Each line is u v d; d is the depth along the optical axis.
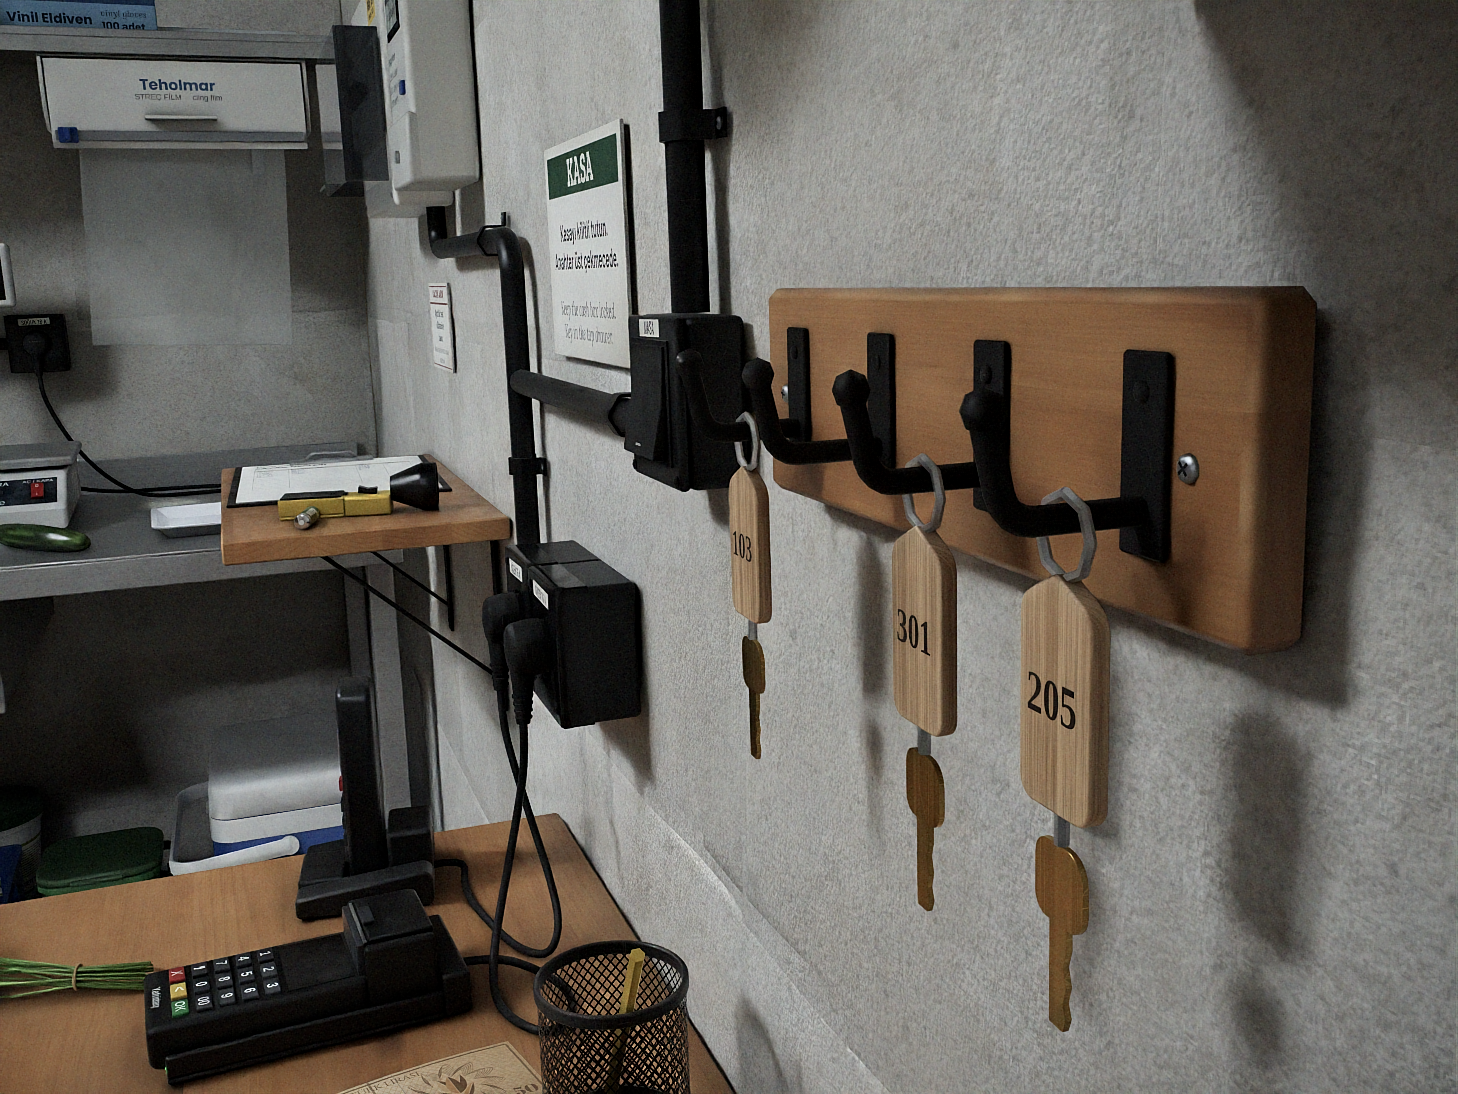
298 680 2.570
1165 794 0.393
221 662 2.519
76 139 2.034
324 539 1.263
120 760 2.489
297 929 1.015
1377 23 0.298
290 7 2.382
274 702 2.562
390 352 2.182
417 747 2.361
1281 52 0.325
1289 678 0.341
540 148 1.063
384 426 2.380
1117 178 0.389
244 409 2.462
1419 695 0.304
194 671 2.506
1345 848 0.329
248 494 1.482
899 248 0.515
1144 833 0.404
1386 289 0.302
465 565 1.647
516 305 1.117
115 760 2.486
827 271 0.578
